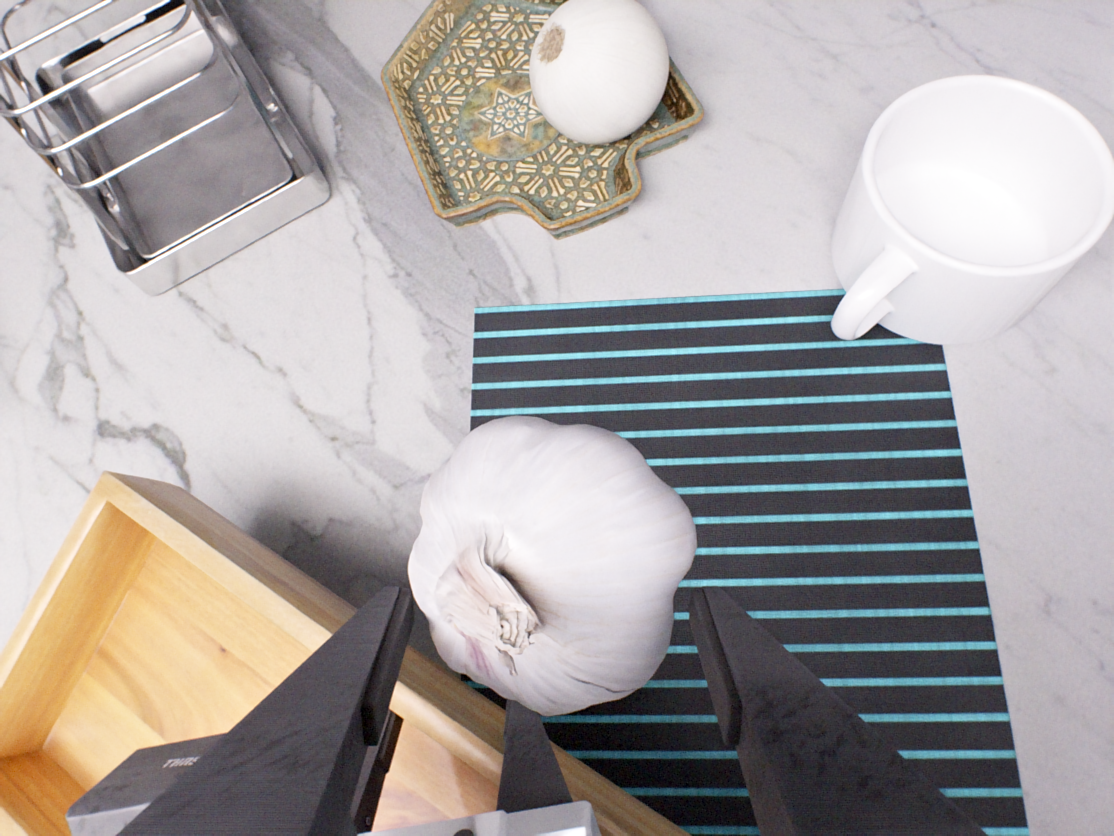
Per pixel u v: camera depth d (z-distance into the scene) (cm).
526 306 47.9
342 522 44.7
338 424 46.8
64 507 46.9
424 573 12.9
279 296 50.2
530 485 12.2
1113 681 37.8
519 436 13.2
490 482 12.5
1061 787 36.5
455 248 50.1
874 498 41.9
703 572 41.5
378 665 12.0
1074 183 41.3
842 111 50.5
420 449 45.7
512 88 53.0
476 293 48.8
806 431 43.5
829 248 47.3
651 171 50.4
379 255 50.5
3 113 38.6
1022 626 39.1
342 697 11.0
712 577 41.4
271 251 51.5
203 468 46.8
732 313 46.3
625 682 12.6
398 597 13.8
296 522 45.0
